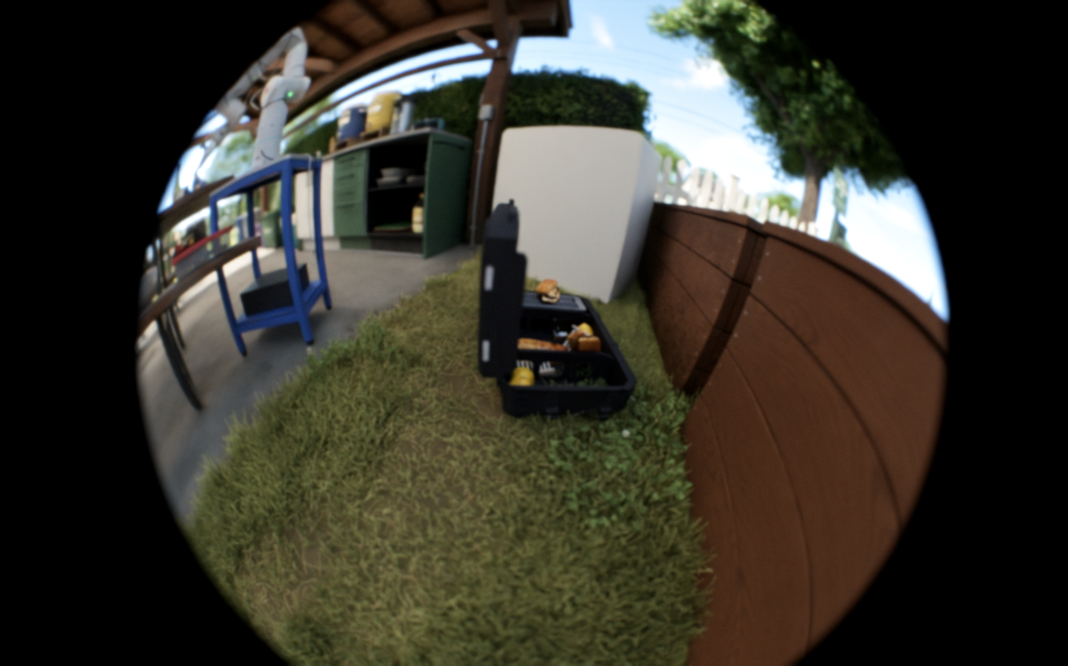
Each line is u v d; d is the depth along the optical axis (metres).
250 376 0.509
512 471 0.518
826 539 0.100
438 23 0.759
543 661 0.177
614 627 0.251
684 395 0.725
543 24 0.846
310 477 0.360
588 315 0.938
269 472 0.319
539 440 0.604
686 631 0.203
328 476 0.376
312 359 0.602
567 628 0.253
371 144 1.158
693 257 0.807
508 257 0.405
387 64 1.274
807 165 1.642
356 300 1.037
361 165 1.268
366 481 0.423
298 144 1.811
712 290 0.640
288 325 0.788
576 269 1.285
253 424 0.354
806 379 0.249
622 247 1.099
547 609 0.270
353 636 0.132
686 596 0.265
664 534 0.383
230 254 0.310
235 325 0.495
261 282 0.574
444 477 0.485
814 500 0.157
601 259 1.184
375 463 0.448
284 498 0.282
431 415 0.617
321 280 0.848
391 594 0.240
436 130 1.139
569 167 1.068
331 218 1.529
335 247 1.745
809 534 0.134
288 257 0.528
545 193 1.203
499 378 0.574
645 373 0.879
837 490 0.124
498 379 0.572
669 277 1.062
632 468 0.541
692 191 1.681
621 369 0.688
